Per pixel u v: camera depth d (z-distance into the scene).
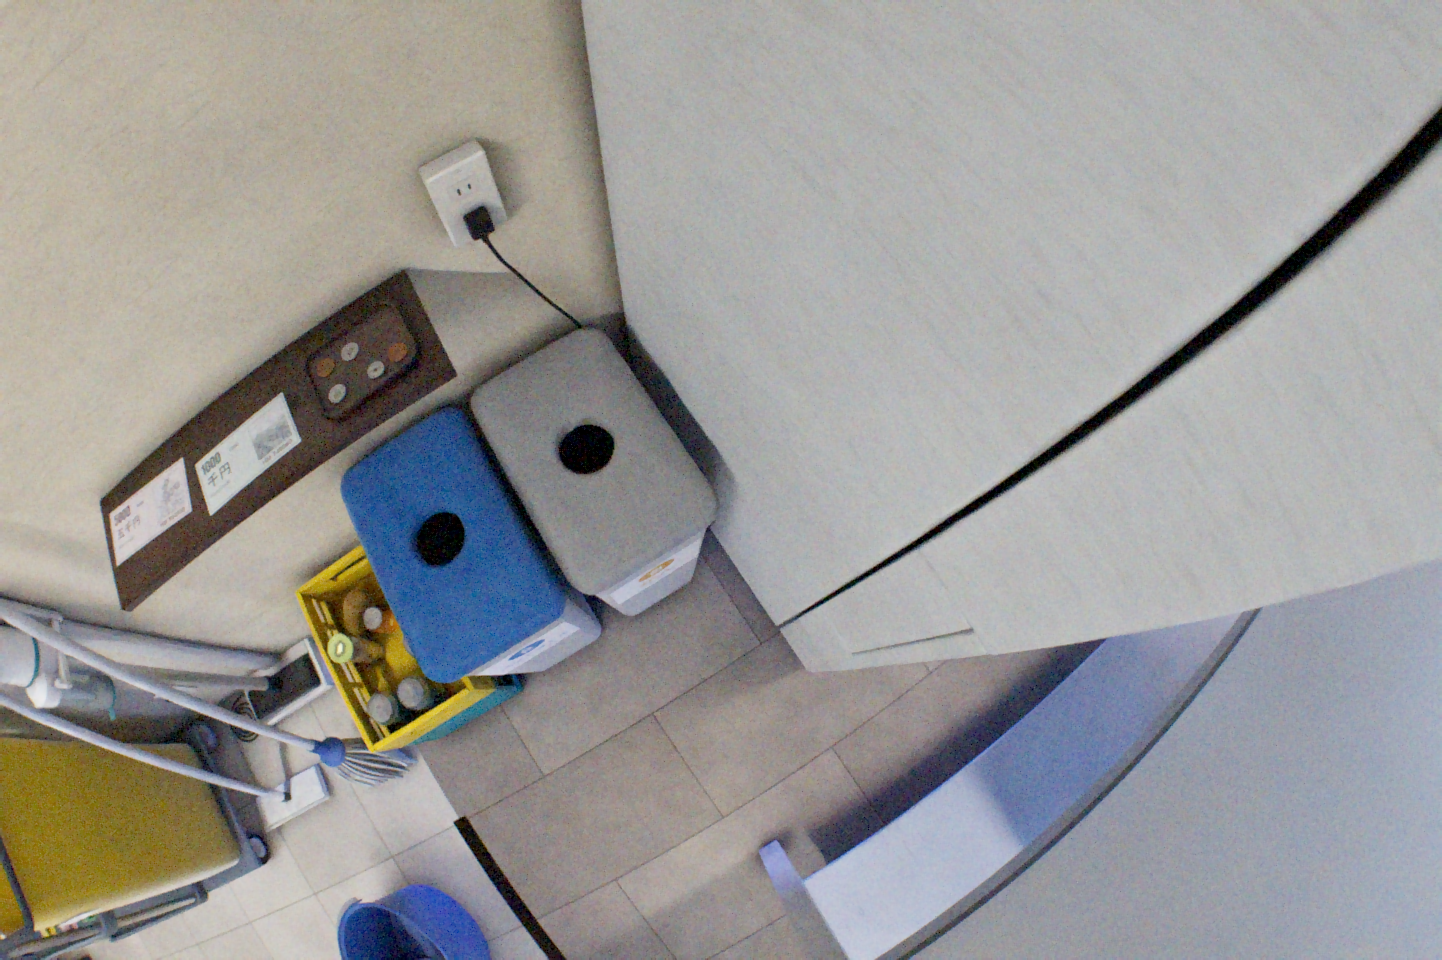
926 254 0.321
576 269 0.895
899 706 1.433
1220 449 0.204
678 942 1.255
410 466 0.903
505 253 0.775
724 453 0.963
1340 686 0.392
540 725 1.406
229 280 0.520
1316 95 0.093
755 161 0.416
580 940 1.249
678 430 1.167
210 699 1.317
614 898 1.286
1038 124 0.204
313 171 0.488
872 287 0.387
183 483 0.598
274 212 0.495
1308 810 0.308
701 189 0.518
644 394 0.953
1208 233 0.162
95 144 0.293
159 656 0.953
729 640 1.475
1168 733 0.620
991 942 0.493
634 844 1.329
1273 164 0.123
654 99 0.484
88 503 0.577
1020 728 1.192
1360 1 0.059
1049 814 1.133
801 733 1.414
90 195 0.323
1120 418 0.255
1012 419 0.333
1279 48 0.095
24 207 0.273
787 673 1.455
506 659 0.986
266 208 0.484
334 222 0.559
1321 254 0.124
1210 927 0.296
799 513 0.794
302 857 1.265
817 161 0.355
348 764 1.185
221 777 1.069
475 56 0.489
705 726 1.416
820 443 0.612
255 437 0.616
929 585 0.556
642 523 0.885
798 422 0.633
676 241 0.643
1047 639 0.410
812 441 0.627
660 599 1.483
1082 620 0.359
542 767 1.377
